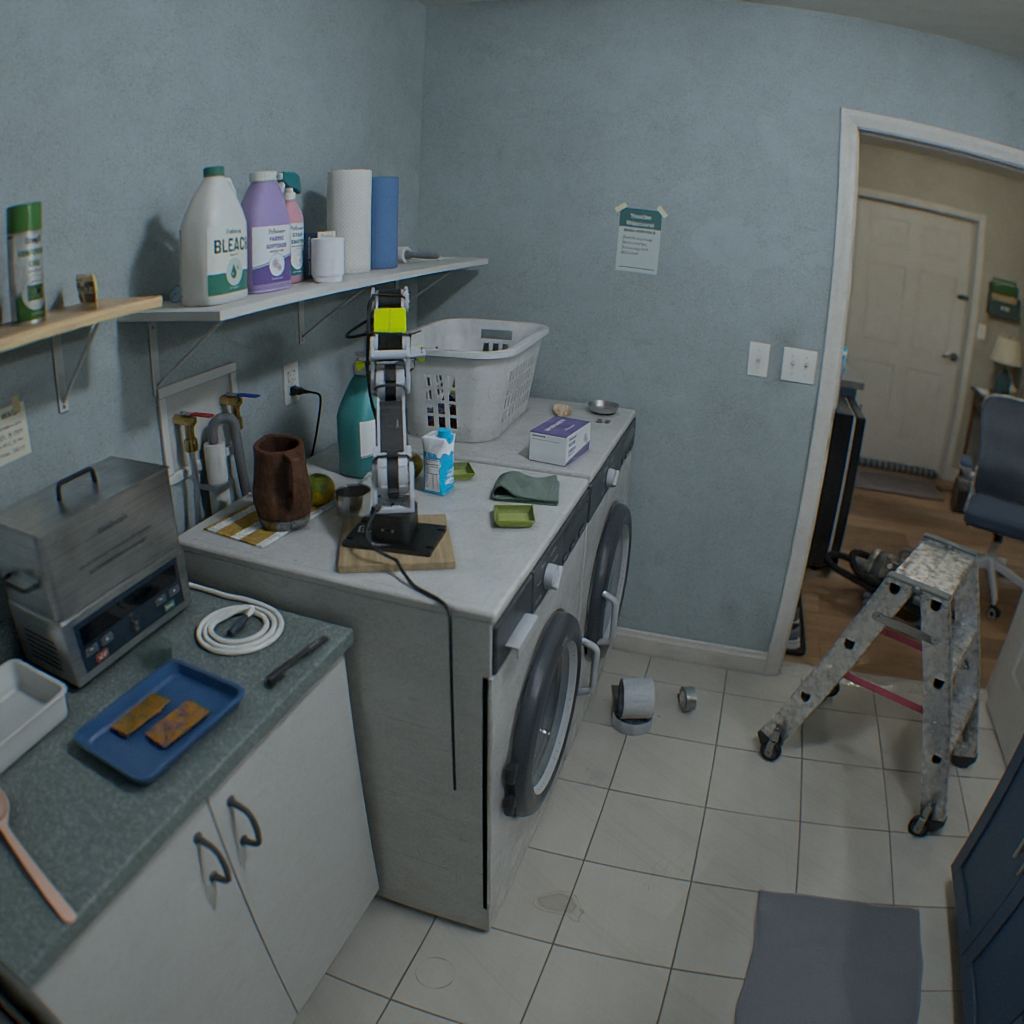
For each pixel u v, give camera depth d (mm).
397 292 1472
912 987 1309
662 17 1914
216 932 951
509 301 2465
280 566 1326
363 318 2226
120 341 1276
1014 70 1566
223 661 1161
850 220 1988
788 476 2381
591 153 2179
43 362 1088
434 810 1447
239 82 1395
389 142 2133
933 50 1655
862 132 1895
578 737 2346
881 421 5034
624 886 1753
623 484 2398
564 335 2452
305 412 2009
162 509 1188
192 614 1289
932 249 4416
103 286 1194
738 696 2554
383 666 1330
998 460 3230
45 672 1060
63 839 736
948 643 1705
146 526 1152
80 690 1033
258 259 1355
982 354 4485
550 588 1497
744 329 2249
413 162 2318
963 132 1736
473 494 1683
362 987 1411
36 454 1111
